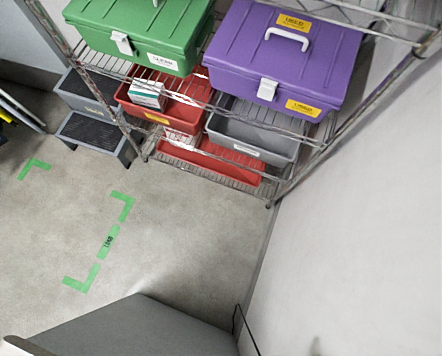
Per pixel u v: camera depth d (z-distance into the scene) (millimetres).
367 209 454
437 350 236
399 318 293
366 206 461
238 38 630
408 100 453
